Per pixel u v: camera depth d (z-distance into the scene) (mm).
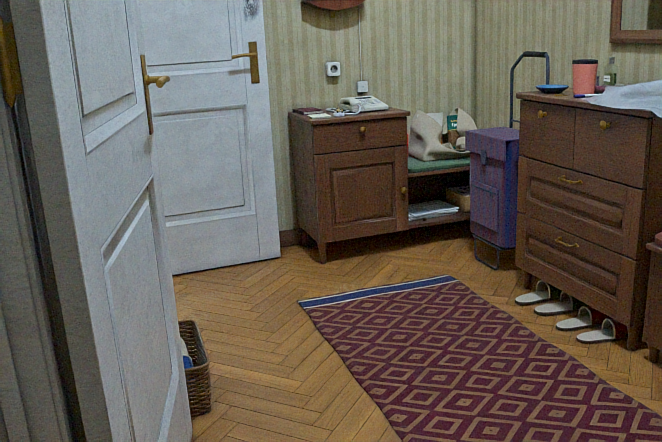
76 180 901
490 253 3230
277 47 3213
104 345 979
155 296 1497
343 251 3368
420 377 2112
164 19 2833
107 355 991
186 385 1831
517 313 2549
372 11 3326
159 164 2982
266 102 3086
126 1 1421
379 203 3177
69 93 897
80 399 948
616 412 1853
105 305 1006
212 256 3178
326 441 1812
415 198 3654
